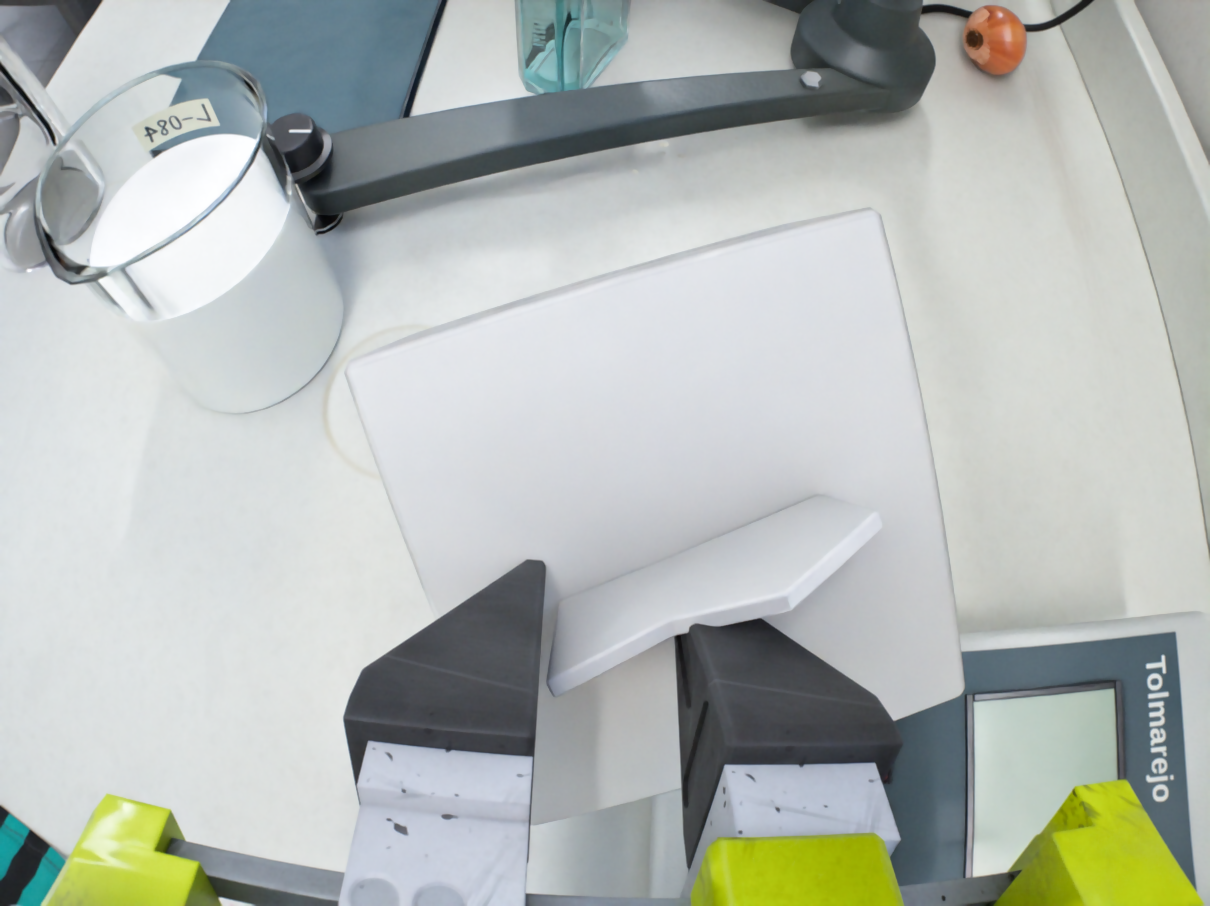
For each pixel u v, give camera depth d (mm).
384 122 339
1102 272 377
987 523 320
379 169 327
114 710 271
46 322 336
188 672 280
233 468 313
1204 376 331
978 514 321
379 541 305
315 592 296
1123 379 352
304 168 312
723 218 371
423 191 370
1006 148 405
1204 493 326
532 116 342
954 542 316
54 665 275
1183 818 201
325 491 312
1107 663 229
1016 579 311
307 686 282
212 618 289
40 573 289
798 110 365
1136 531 322
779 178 383
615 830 270
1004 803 223
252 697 279
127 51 413
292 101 375
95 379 325
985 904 101
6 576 287
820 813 95
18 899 236
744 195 377
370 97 376
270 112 371
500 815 94
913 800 232
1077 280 373
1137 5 417
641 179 378
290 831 261
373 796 92
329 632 291
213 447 316
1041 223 386
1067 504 325
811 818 95
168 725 271
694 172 381
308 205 334
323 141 318
